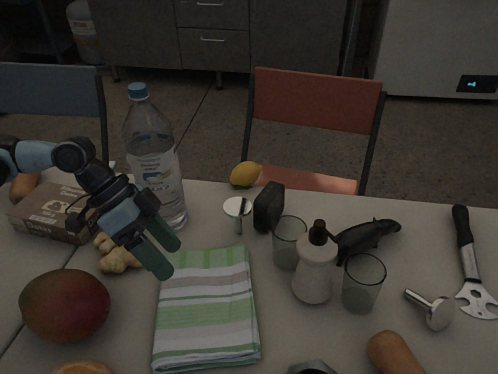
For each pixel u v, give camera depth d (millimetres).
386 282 730
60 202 844
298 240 647
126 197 581
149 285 734
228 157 2292
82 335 615
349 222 847
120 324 676
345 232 745
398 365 567
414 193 2020
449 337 649
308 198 908
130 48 2825
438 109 2651
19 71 1317
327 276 661
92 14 2715
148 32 2725
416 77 2622
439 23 2396
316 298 676
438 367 613
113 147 2390
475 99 2738
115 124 2592
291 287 724
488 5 2305
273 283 731
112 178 584
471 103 2698
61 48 3167
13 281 751
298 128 2516
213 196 919
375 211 871
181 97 2864
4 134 569
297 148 2347
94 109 1348
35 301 612
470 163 2199
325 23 2489
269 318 678
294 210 878
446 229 827
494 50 2447
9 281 751
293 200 903
